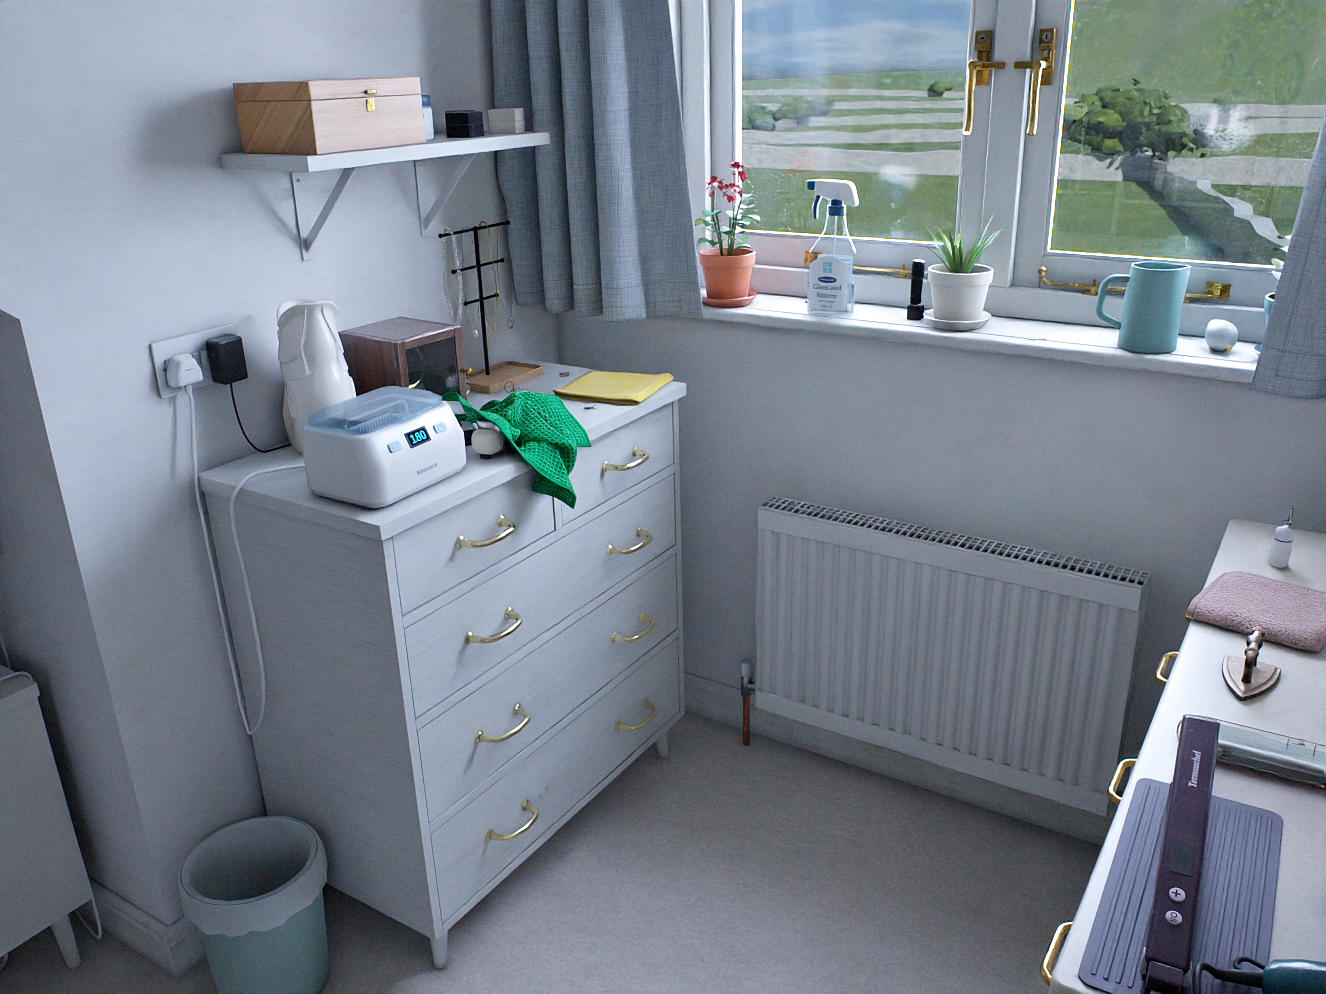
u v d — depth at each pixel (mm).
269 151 1634
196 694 1804
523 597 1828
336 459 1543
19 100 1405
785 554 2189
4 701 1652
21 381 1507
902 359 2028
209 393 1724
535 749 1935
